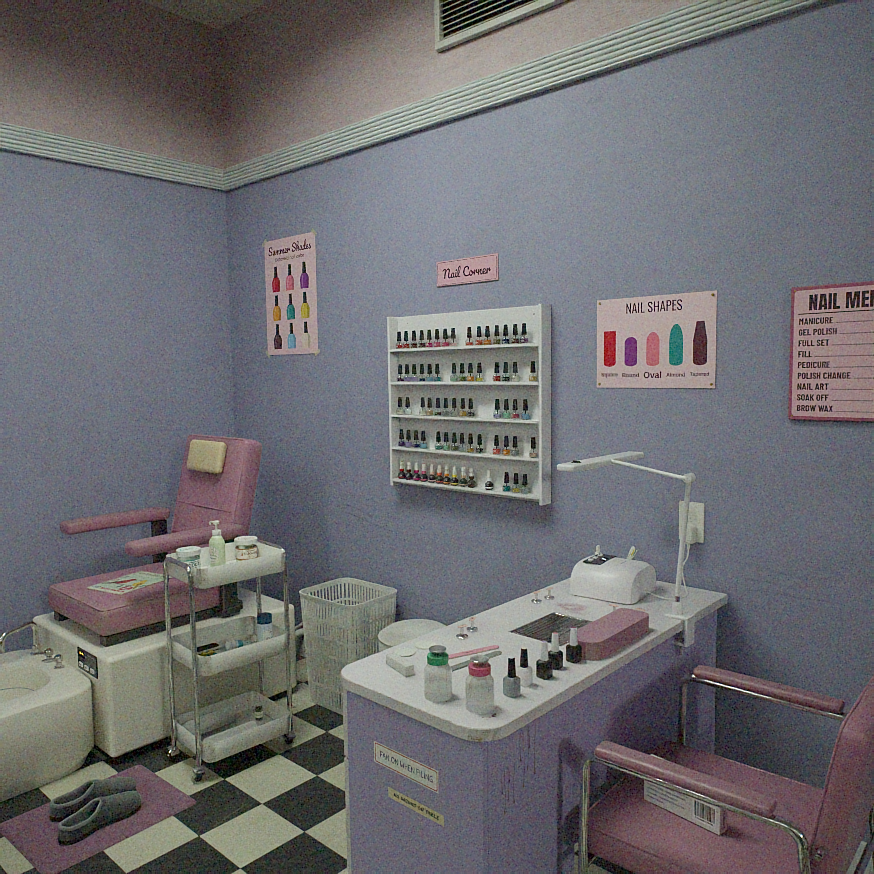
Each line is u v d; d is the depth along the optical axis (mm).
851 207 2034
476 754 1497
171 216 3845
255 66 3800
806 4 2052
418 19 3036
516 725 1516
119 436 3700
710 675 1947
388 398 3319
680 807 1668
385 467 3365
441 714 1537
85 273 3542
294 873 2192
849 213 2038
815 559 2162
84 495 3588
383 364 3324
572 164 2606
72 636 3008
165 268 3835
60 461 3499
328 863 2235
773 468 2223
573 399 2673
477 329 2896
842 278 2061
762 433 2237
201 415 4024
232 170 3962
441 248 3043
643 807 1709
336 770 2756
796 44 2096
